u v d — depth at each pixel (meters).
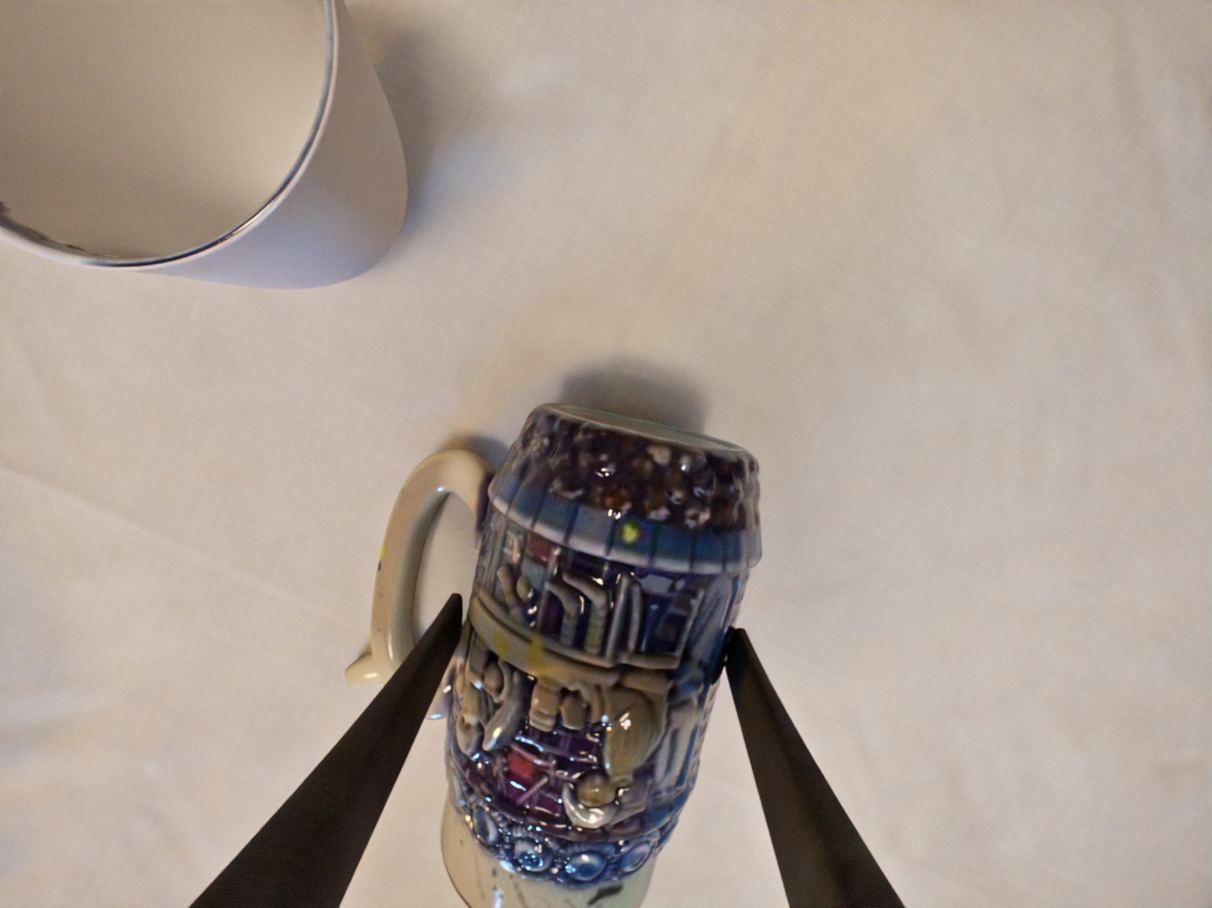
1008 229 0.184
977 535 0.200
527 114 0.169
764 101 0.173
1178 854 0.227
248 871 0.068
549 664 0.112
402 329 0.177
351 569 0.187
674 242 0.178
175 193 0.133
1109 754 0.218
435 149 0.169
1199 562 0.208
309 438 0.180
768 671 0.203
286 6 0.117
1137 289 0.190
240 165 0.150
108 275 0.169
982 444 0.195
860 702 0.207
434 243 0.173
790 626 0.201
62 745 0.190
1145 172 0.184
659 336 0.182
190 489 0.180
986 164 0.181
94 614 0.184
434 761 0.200
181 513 0.181
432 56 0.165
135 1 0.110
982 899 0.224
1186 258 0.190
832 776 0.211
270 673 0.191
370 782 0.087
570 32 0.167
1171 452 0.200
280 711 0.193
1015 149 0.180
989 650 0.207
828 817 0.085
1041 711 0.213
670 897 0.215
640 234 0.177
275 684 0.192
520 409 0.183
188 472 0.179
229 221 0.147
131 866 0.198
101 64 0.113
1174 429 0.199
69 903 0.199
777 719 0.106
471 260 0.175
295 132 0.154
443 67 0.166
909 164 0.179
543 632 0.115
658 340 0.182
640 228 0.177
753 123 0.174
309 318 0.174
